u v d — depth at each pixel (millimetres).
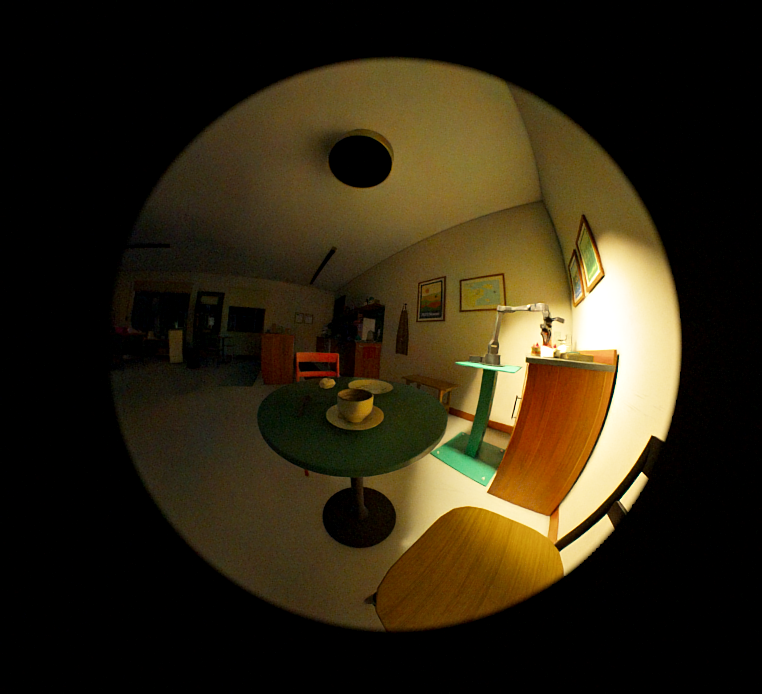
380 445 251
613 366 224
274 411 293
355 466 188
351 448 231
